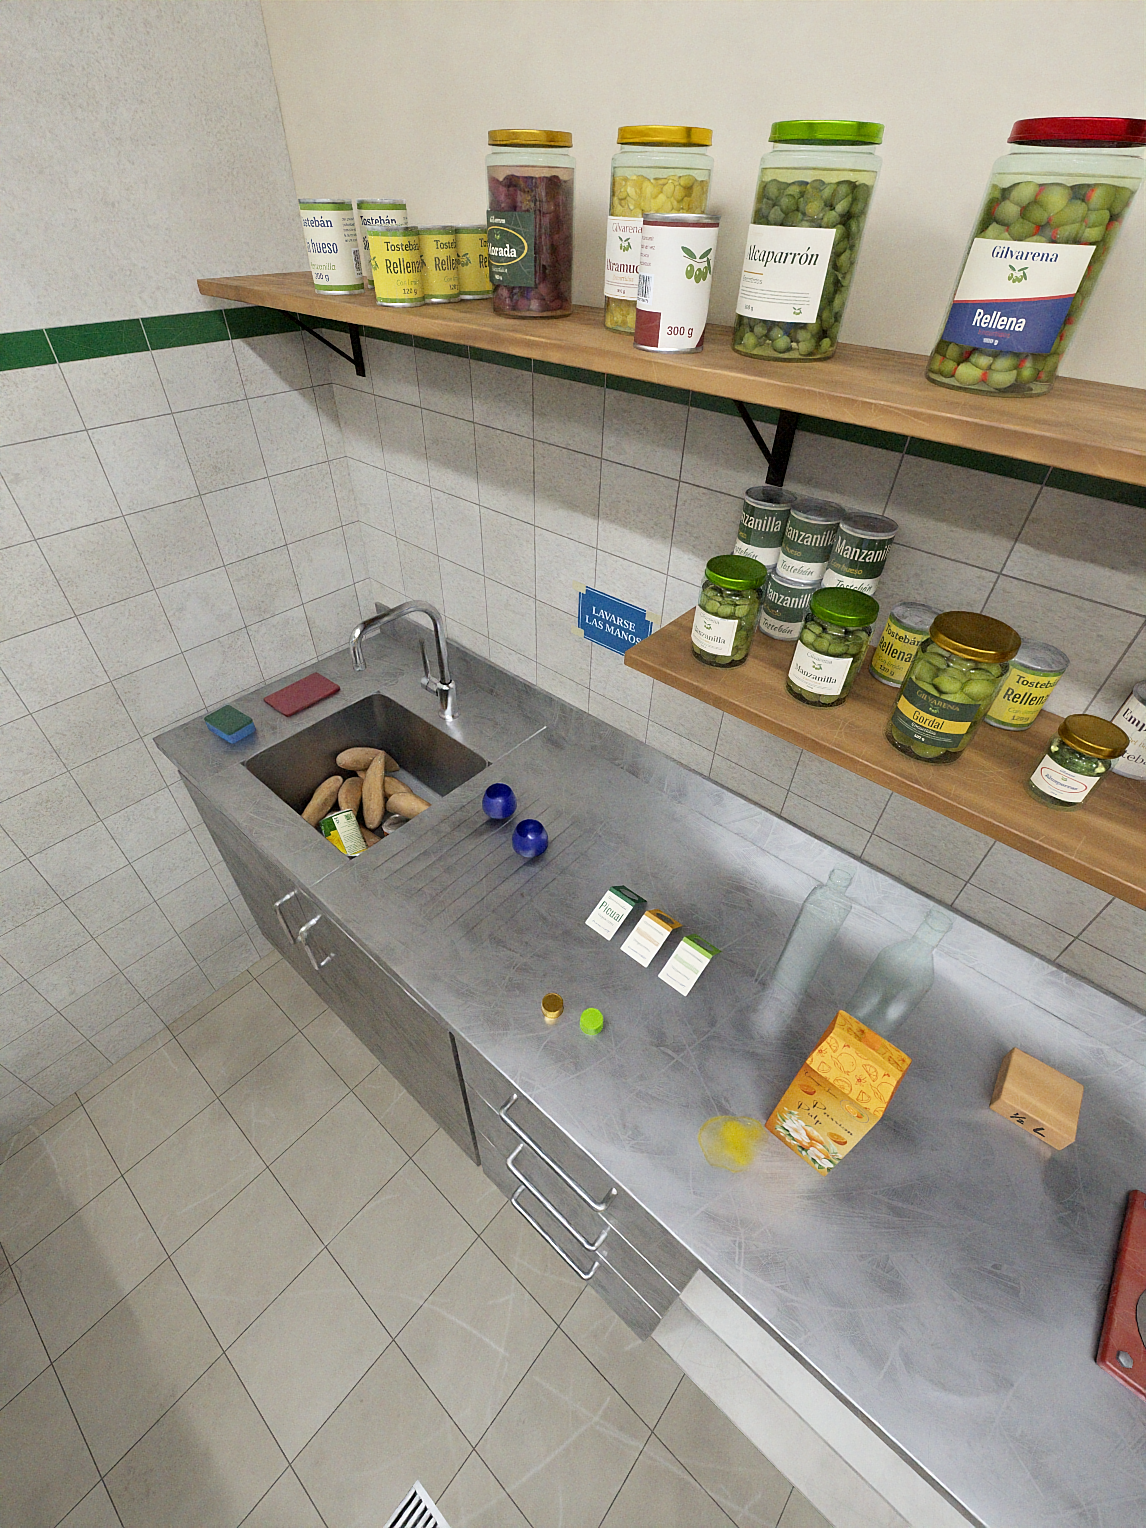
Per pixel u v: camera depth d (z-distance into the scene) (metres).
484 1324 1.392
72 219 0.984
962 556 0.772
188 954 1.811
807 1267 0.749
